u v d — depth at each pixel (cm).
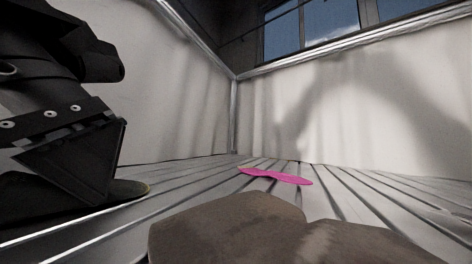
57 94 10.9
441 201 17.5
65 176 10.4
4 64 8.0
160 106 38.4
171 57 42.6
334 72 51.1
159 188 18.0
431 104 36.3
